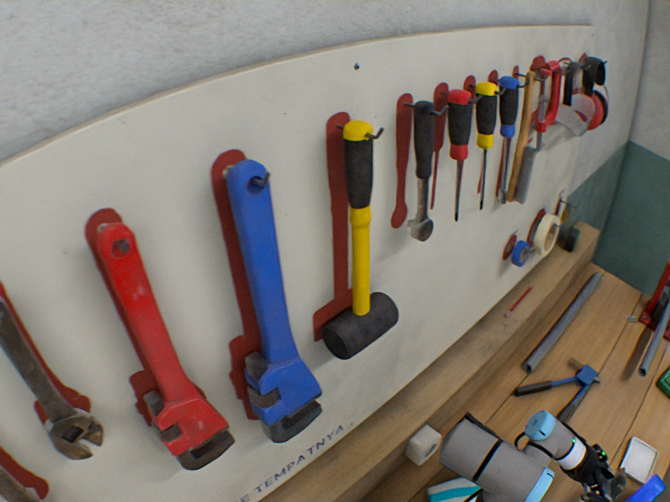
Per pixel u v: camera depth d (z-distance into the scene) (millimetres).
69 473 466
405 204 661
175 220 420
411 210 680
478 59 609
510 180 815
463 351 1109
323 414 809
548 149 961
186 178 405
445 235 792
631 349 1236
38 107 294
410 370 981
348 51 450
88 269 379
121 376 461
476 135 706
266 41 403
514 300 1232
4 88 265
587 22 875
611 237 2042
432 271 823
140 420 511
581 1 805
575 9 800
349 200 527
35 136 304
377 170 582
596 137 1295
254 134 430
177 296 465
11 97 273
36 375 344
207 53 371
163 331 417
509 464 590
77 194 338
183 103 363
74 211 344
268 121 433
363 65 474
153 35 328
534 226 1122
